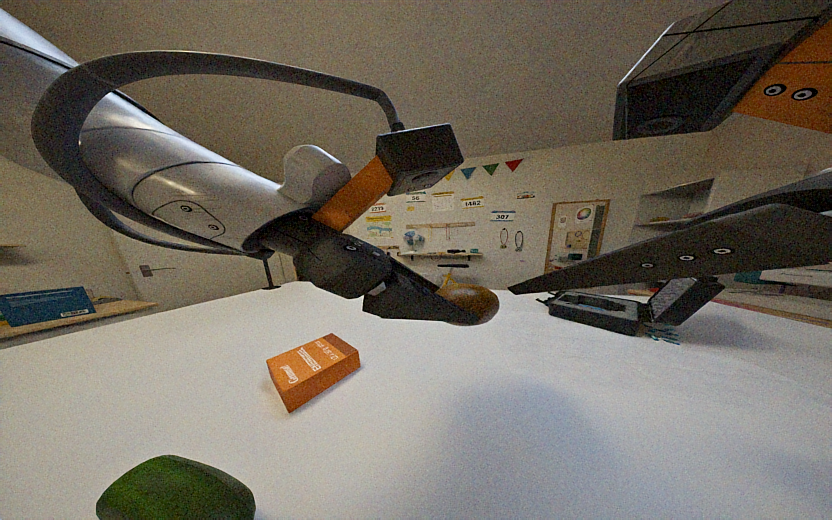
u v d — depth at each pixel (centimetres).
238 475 16.3
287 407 22.0
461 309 13.3
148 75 6.6
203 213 8.2
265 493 15.1
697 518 13.3
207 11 55.0
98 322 84.6
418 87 82.8
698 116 9.3
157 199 7.8
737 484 15.1
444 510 14.0
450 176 156.9
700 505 14.0
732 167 109.0
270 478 16.1
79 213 111.1
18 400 25.0
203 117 99.4
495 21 58.7
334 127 109.7
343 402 23.8
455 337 39.8
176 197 7.8
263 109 94.4
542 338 38.7
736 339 37.1
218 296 165.0
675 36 7.4
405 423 20.8
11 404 24.4
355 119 103.1
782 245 5.0
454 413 21.9
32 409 23.5
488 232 163.1
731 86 7.5
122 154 7.0
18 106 6.1
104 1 52.4
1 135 6.2
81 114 6.2
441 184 162.2
